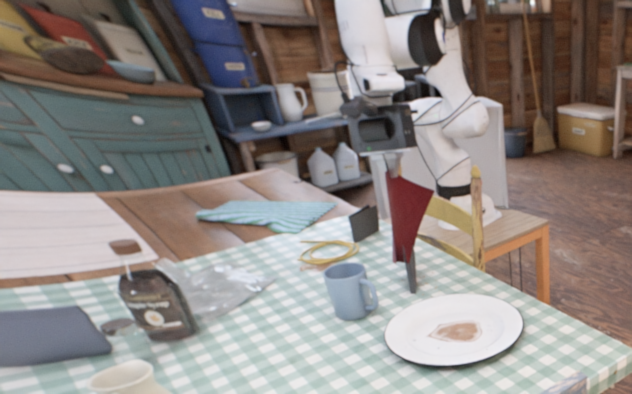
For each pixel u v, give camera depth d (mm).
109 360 945
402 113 1021
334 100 3563
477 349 969
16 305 1100
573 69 5464
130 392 740
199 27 3010
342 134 4014
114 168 2841
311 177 3750
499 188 3329
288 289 1173
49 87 2658
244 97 3430
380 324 1049
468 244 1624
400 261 1218
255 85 3241
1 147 2669
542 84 5312
